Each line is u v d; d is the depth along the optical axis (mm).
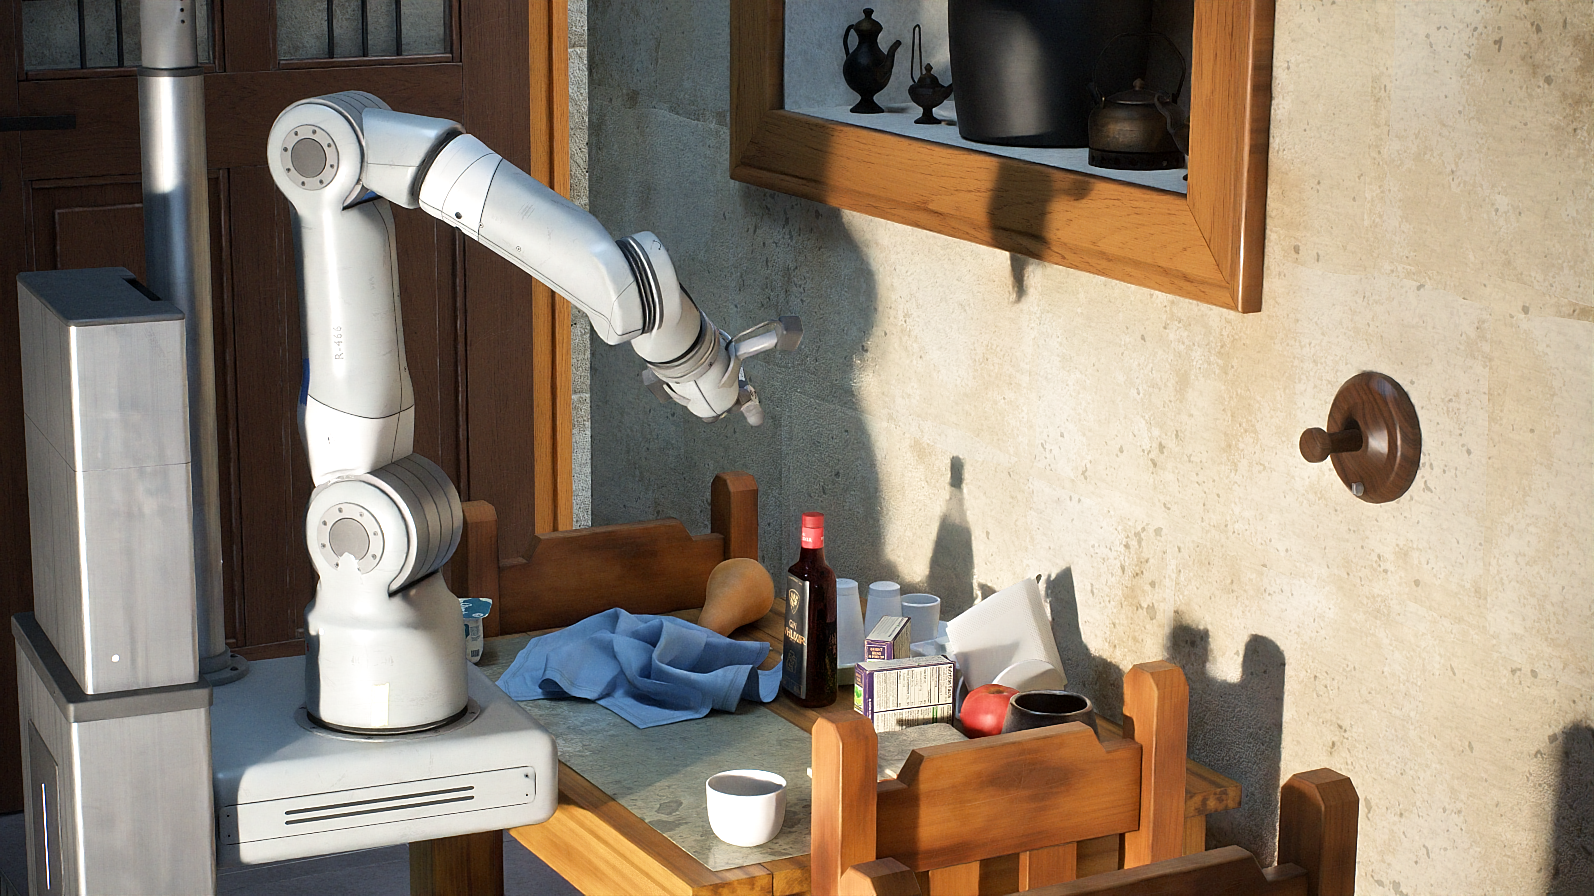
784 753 2504
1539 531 2116
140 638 2118
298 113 2200
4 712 4258
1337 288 2295
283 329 4368
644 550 2927
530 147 4515
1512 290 2118
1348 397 2270
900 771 2244
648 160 3403
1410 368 2226
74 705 2093
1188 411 2491
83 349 2057
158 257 2328
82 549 2088
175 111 2301
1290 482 2374
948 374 2842
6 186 4106
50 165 4133
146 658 2123
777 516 3199
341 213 2211
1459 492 2189
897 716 2518
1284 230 2349
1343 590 2328
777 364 3164
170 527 2110
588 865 2457
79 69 4134
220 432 4360
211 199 4280
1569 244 2059
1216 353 2447
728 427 3285
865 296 2973
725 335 2271
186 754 2137
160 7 2290
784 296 3133
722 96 3217
